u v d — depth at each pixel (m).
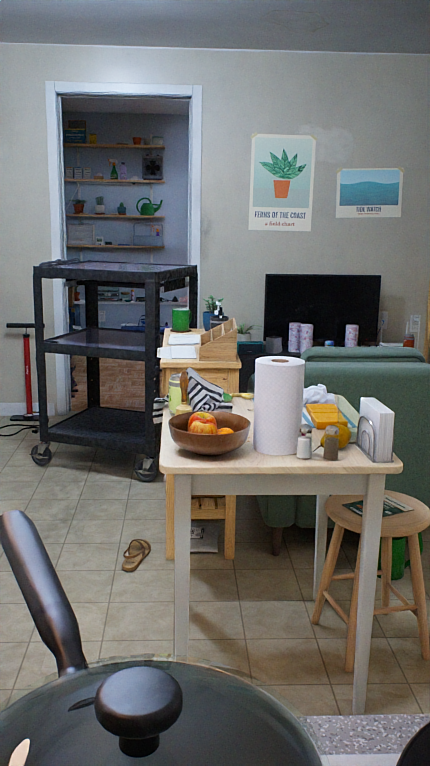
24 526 0.506
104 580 2.623
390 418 1.711
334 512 2.130
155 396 3.451
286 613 2.425
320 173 4.451
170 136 7.108
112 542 2.925
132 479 3.617
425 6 3.346
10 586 2.572
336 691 2.034
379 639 2.286
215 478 1.756
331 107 4.363
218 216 4.484
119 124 7.060
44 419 3.694
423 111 4.393
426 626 2.163
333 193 4.483
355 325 4.321
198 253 4.520
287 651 2.215
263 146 4.397
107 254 7.350
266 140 4.389
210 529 3.006
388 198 4.505
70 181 7.165
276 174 4.439
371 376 2.625
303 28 3.767
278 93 4.330
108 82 4.272
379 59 4.311
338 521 2.093
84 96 4.364
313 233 4.536
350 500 2.226
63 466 3.786
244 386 4.338
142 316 7.348
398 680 2.087
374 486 1.766
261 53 4.273
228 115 4.346
